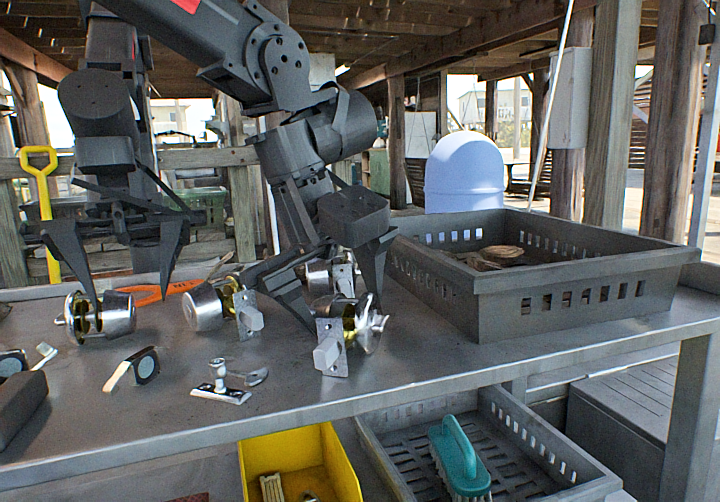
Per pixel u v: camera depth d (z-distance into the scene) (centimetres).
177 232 47.6
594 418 105.3
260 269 42.4
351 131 43.7
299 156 41.0
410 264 65.0
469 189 253.9
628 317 54.6
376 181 883.9
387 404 41.5
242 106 43.2
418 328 54.3
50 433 36.2
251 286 42.2
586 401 107.2
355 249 50.6
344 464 65.1
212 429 36.7
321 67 503.9
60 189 611.1
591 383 110.3
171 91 974.0
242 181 228.5
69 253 43.9
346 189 39.6
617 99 138.6
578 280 50.7
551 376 114.4
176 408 39.2
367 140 45.7
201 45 34.9
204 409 38.9
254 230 499.1
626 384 109.0
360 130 44.4
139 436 35.5
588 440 107.8
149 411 38.9
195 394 41.0
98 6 63.6
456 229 86.3
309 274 64.3
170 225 47.0
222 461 83.9
